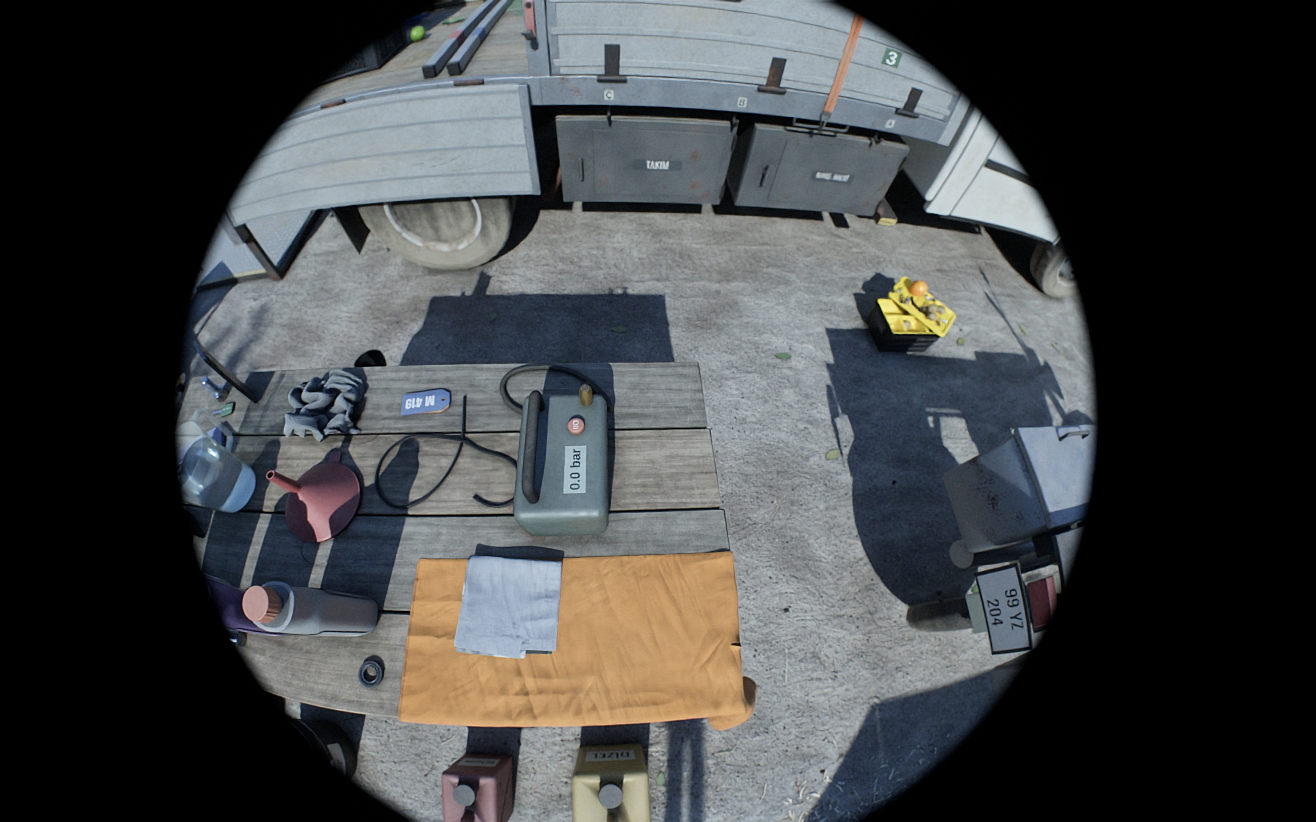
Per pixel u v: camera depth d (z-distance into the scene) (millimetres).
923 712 1164
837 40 1083
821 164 1567
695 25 1073
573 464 556
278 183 1324
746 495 1503
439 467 669
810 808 1030
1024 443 821
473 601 562
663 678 541
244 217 1405
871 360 1840
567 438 575
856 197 1704
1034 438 826
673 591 597
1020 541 904
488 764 975
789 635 1281
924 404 1742
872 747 1117
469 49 1249
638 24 1068
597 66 1178
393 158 1337
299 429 632
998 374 1858
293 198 1396
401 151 1318
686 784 1068
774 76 1207
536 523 535
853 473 1567
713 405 1681
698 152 1525
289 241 1996
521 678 531
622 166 1568
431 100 1186
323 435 664
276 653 510
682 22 1065
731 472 1543
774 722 1157
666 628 573
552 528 566
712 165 1576
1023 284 2236
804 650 1260
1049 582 651
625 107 1451
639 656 553
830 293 2030
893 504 1512
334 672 511
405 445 683
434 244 1830
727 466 1554
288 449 665
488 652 540
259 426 682
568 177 1600
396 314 1826
